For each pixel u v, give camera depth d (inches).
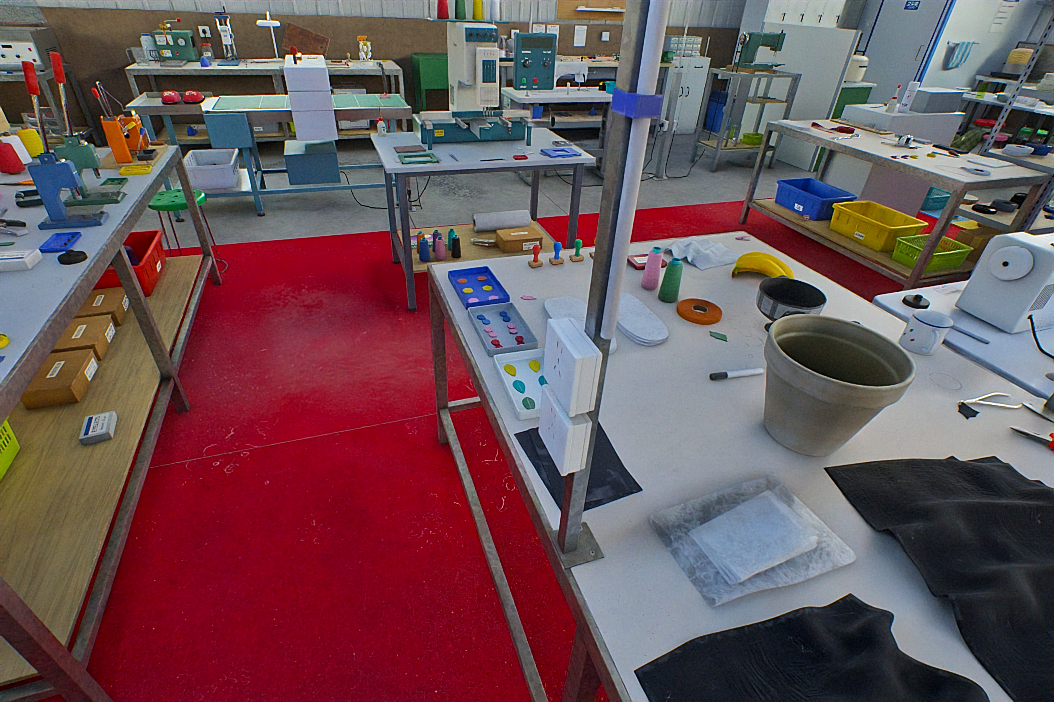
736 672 27.13
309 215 160.19
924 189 167.16
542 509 35.73
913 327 53.19
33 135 92.81
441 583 63.28
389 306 116.97
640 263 67.50
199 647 56.14
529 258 69.00
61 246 64.55
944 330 51.74
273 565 64.32
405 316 113.73
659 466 39.41
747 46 200.25
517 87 107.96
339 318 111.95
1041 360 54.43
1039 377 51.86
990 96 231.32
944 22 260.11
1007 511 35.58
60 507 60.72
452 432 74.43
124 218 73.53
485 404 46.05
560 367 24.15
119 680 53.21
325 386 93.03
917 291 66.56
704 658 27.81
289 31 205.13
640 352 51.89
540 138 121.05
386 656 56.16
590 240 152.94
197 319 109.33
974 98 223.80
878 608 29.80
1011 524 35.44
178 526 68.29
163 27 184.45
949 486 38.35
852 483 38.66
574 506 30.24
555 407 25.68
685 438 42.03
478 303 57.09
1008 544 34.11
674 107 193.26
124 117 95.70
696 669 27.29
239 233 146.84
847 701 25.27
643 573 32.05
